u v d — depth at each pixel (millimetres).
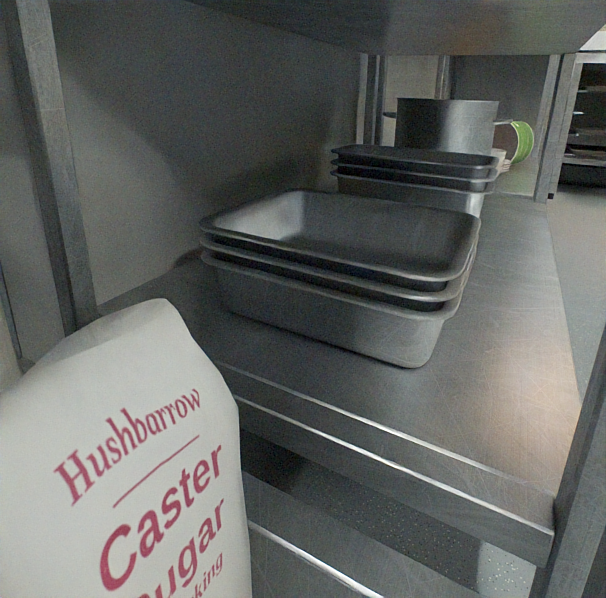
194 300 559
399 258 616
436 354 460
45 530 100
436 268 586
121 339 141
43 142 419
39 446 110
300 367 430
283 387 402
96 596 107
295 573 246
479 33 781
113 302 546
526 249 797
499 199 1191
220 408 154
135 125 587
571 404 392
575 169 2713
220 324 504
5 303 409
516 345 483
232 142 792
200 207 739
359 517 531
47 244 465
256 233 598
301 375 418
